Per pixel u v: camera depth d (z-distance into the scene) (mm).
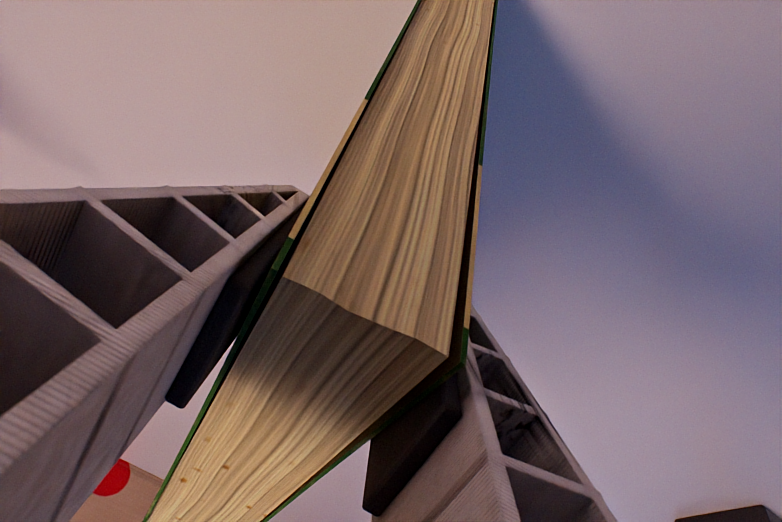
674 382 270
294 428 58
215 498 79
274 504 75
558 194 210
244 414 58
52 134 247
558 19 166
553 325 261
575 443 328
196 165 241
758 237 203
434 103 73
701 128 180
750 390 262
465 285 51
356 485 443
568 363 278
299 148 222
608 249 223
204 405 58
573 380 287
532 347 276
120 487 512
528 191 212
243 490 74
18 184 276
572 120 188
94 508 490
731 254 211
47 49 215
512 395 52
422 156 62
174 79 212
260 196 60
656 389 277
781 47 158
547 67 177
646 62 169
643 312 242
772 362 246
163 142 235
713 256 213
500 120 194
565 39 170
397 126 64
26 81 229
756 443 289
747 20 155
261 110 213
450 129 69
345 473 432
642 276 228
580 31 167
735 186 191
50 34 210
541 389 298
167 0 190
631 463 330
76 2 198
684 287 227
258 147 226
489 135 199
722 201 196
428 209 55
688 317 238
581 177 202
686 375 265
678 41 163
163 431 455
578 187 206
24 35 213
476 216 58
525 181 209
